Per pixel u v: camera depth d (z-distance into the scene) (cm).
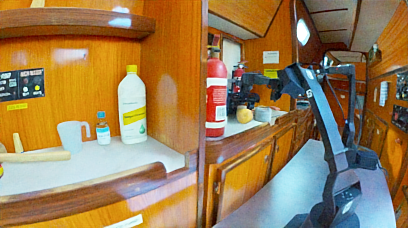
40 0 24.4
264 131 57.9
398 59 55.9
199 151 37.1
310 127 160.6
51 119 38.5
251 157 53.6
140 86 48.6
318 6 107.2
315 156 65.9
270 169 72.9
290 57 94.7
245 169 53.5
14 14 18.3
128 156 40.8
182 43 38.6
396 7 40.0
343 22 122.5
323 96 29.6
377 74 113.3
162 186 31.7
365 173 42.7
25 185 19.4
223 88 49.4
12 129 28.7
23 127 31.6
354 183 20.3
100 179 23.0
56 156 31.0
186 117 40.4
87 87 45.9
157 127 51.9
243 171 52.7
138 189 27.8
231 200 50.9
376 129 104.3
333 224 18.4
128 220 26.6
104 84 49.9
